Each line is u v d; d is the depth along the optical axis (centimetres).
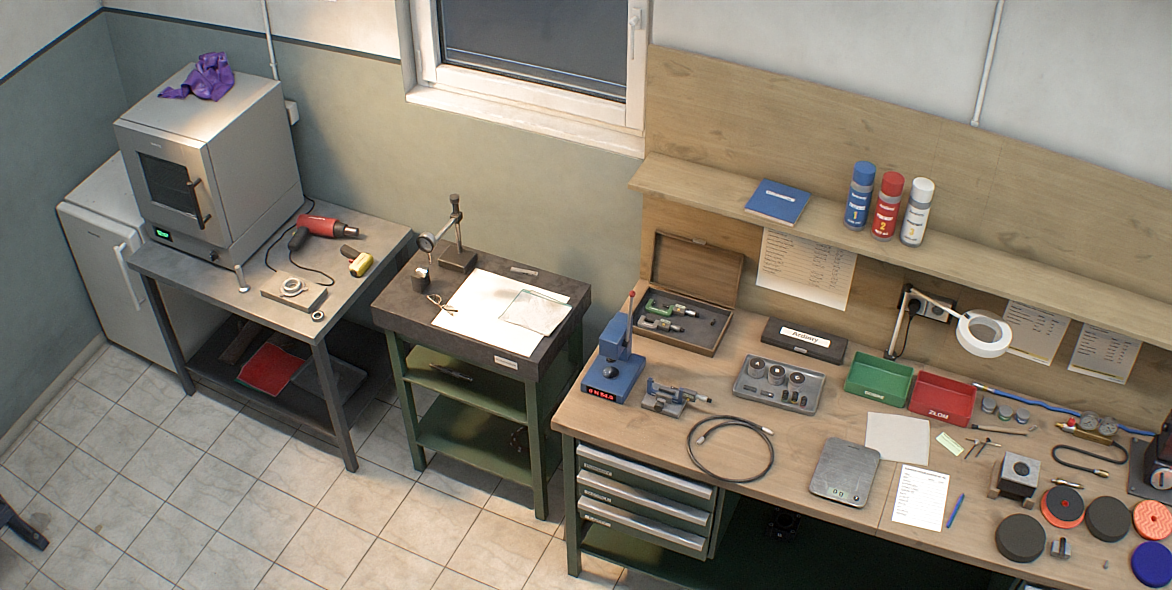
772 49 266.8
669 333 317.4
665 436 286.9
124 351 433.5
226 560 351.2
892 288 294.9
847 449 279.9
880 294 298.3
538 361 309.1
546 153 325.5
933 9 238.0
